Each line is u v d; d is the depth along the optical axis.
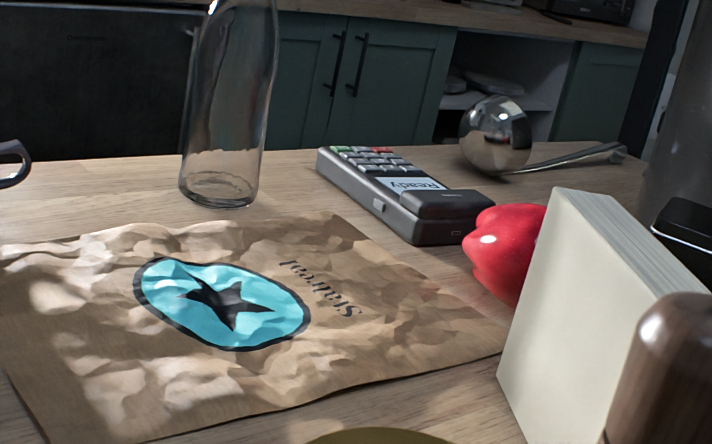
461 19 2.349
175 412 0.416
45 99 1.710
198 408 0.422
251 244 0.614
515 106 0.874
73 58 1.710
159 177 0.715
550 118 2.905
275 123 2.153
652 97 1.147
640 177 1.059
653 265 0.390
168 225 0.629
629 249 0.403
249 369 0.469
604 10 3.056
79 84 1.744
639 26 3.183
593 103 2.988
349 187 0.758
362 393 0.477
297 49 2.095
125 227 0.585
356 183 0.748
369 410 0.462
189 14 1.834
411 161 0.907
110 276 0.526
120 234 0.574
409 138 2.480
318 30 2.100
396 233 0.708
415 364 0.509
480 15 2.390
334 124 2.267
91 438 0.387
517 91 2.846
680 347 0.224
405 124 2.445
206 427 0.419
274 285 0.573
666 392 0.227
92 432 0.392
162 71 1.854
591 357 0.403
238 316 0.523
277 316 0.533
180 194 0.690
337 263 0.621
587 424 0.397
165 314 0.490
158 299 0.503
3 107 1.660
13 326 0.456
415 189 0.702
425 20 2.267
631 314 0.372
